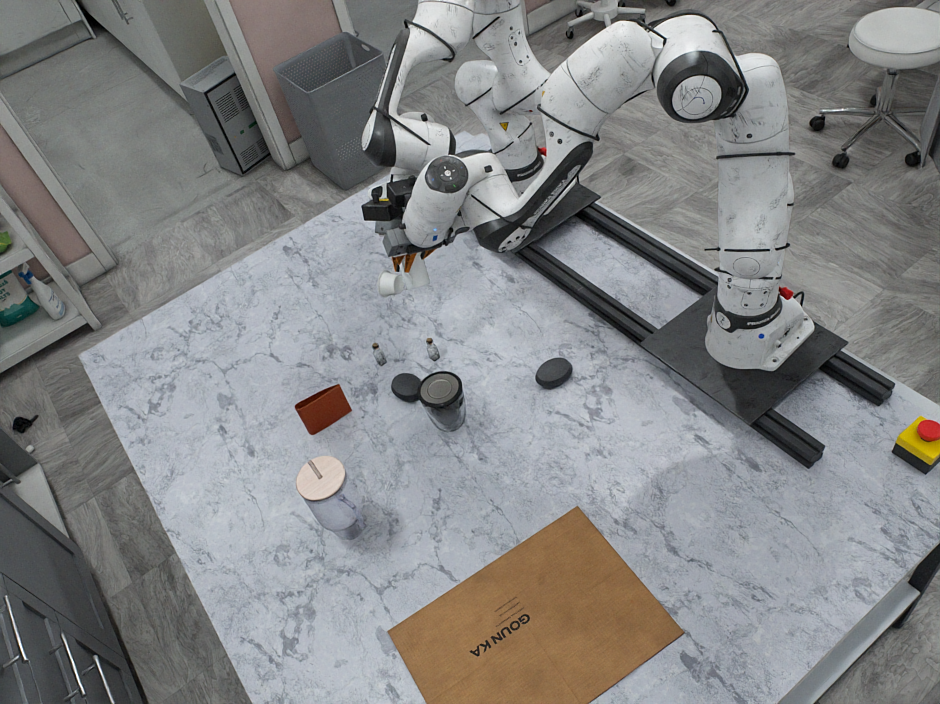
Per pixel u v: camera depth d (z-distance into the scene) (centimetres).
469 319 184.0
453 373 158.2
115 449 275.9
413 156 145.9
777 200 123.7
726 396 150.4
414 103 397.8
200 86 351.5
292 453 166.9
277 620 141.5
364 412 170.8
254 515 158.0
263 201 363.6
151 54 422.8
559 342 173.9
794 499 138.5
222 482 165.2
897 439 137.6
